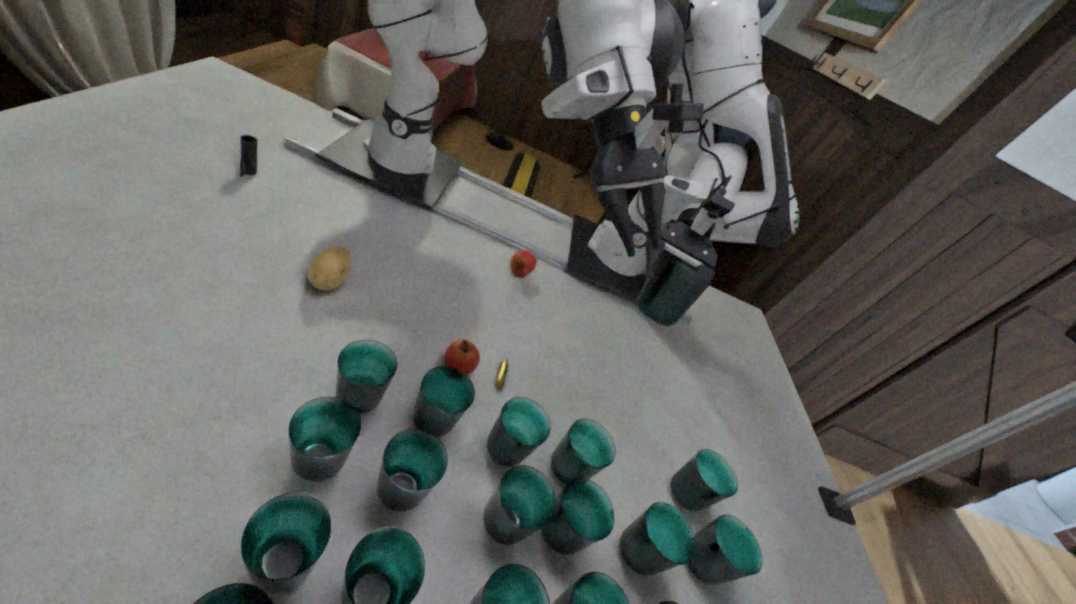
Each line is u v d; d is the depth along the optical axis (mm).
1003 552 2324
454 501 607
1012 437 2026
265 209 863
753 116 719
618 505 704
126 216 725
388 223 983
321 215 915
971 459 2156
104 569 429
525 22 3199
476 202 1198
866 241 1589
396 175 1087
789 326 1870
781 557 757
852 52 2032
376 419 646
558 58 525
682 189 721
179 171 845
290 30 3289
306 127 1130
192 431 542
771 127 715
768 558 745
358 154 1087
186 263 707
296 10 3198
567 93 441
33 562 414
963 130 1346
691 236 710
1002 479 2209
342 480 570
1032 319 1624
